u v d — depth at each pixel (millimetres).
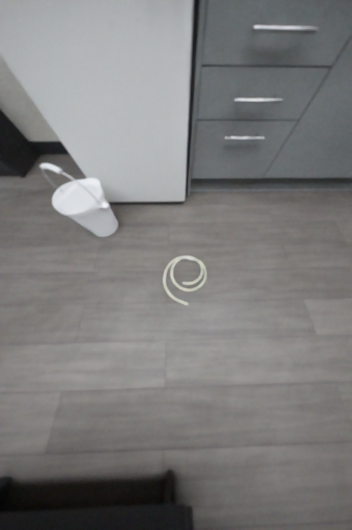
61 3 324
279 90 520
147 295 702
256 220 915
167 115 513
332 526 419
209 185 981
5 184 1036
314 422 513
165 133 565
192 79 565
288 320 660
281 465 469
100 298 694
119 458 472
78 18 340
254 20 393
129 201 910
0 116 929
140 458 472
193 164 777
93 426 503
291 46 433
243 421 513
